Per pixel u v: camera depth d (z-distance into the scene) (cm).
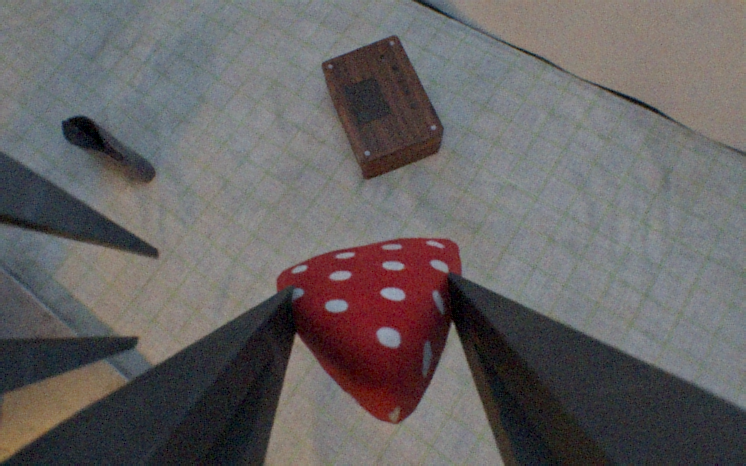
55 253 43.5
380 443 35.6
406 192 41.9
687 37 34.0
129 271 42.2
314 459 35.7
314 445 36.0
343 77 40.9
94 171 46.0
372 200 42.0
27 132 48.3
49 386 38.1
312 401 37.0
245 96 47.0
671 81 38.4
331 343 7.9
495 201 40.8
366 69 40.9
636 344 35.9
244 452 6.9
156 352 39.6
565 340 5.9
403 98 39.6
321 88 46.3
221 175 44.4
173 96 47.9
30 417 37.5
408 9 48.4
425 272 9.1
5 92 50.3
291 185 43.3
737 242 37.6
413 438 35.4
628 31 36.1
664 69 37.7
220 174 44.4
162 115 47.3
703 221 38.4
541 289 38.0
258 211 42.8
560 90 43.6
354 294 8.3
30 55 51.6
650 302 36.8
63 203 6.5
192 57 49.2
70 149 47.1
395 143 38.3
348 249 11.0
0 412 37.9
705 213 38.6
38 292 42.4
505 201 40.7
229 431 7.3
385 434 35.7
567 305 37.4
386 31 47.7
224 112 46.6
